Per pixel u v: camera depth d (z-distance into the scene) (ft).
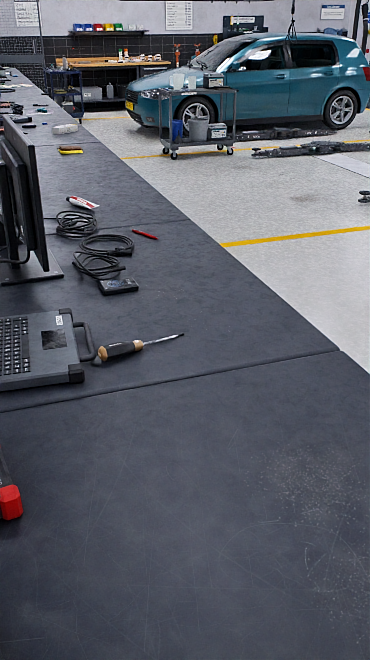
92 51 39.579
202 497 3.081
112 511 2.998
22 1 37.040
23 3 37.104
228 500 3.061
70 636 2.392
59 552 2.770
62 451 3.417
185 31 40.891
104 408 3.792
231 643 2.361
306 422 3.646
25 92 20.336
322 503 3.038
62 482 3.189
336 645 2.350
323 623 2.436
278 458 3.350
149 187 8.757
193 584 2.608
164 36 40.582
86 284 5.568
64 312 4.793
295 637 2.382
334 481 3.181
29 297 5.316
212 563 2.708
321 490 3.121
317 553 2.754
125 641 2.371
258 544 2.804
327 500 3.056
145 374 4.151
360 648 2.338
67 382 4.067
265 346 4.494
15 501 2.897
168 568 2.685
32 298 5.297
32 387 4.014
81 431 3.582
